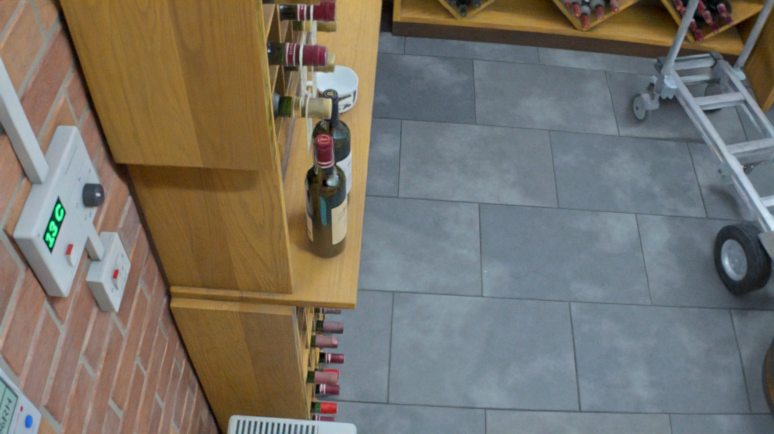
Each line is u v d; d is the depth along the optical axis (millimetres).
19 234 758
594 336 2401
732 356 2371
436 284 2496
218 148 1009
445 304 2452
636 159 2886
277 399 1716
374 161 2810
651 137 2966
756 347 2394
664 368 2338
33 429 774
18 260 790
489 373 2308
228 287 1370
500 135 2923
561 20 3190
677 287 2529
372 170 2783
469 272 2531
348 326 2386
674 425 2218
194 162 1035
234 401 1742
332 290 1387
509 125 2959
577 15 3031
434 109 2993
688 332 2422
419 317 2418
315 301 1373
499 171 2810
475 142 2894
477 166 2819
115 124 976
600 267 2567
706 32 3123
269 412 1786
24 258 797
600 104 3065
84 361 1002
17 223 766
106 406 1085
